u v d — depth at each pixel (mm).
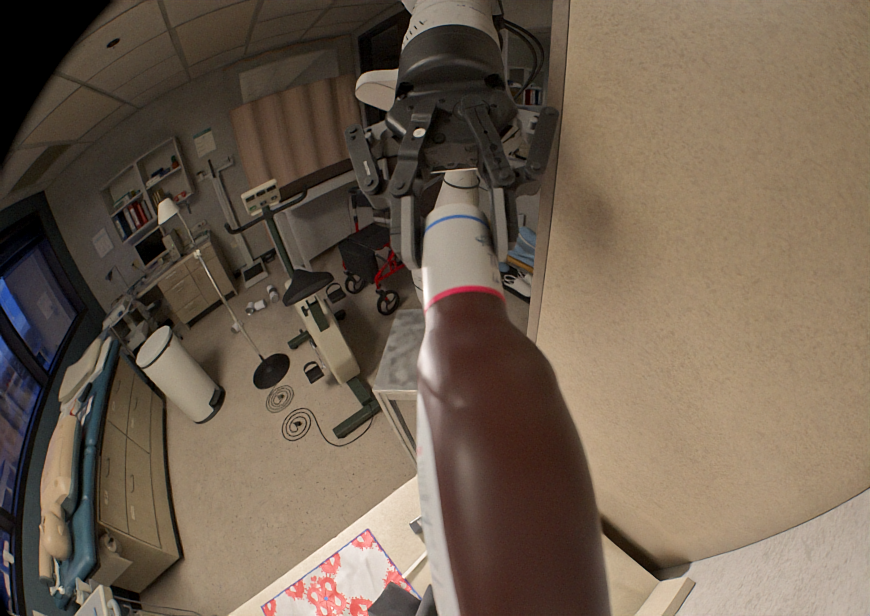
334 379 1848
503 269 2344
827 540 159
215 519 1191
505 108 141
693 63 105
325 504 1351
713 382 252
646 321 278
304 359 1955
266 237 2827
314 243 2640
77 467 433
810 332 154
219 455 1445
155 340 1136
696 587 344
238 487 1338
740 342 210
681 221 196
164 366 1175
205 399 1547
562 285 336
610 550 487
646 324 280
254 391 1769
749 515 281
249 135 1878
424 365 109
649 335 285
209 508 1223
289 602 391
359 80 150
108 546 450
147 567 735
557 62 168
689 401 286
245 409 1673
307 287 1074
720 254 186
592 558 77
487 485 77
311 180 2148
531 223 2041
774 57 62
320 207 2481
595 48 139
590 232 267
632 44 120
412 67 116
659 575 509
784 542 229
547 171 258
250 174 2194
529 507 76
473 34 113
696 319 234
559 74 176
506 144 431
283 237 2286
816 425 176
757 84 85
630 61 132
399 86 130
